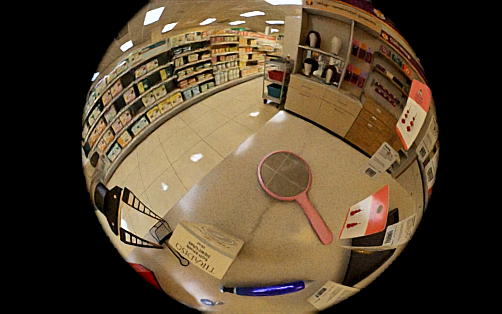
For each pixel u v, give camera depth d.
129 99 0.871
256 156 0.255
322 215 0.164
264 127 0.324
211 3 1.300
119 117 0.781
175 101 1.773
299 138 0.300
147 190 0.854
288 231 0.148
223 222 0.155
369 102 0.950
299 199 0.180
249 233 0.146
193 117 1.872
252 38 2.591
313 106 1.608
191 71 1.777
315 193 0.197
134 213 0.555
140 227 0.475
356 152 0.274
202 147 1.410
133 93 0.903
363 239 0.099
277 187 0.196
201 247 0.057
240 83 3.097
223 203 0.179
